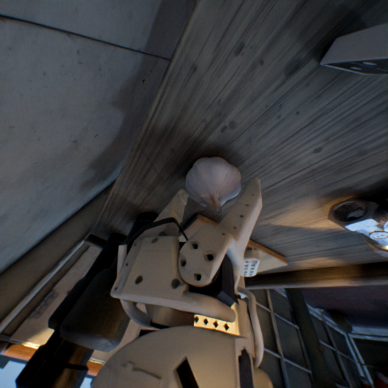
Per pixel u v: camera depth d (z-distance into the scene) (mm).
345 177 120
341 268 197
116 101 204
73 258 608
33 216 226
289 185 135
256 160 125
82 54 123
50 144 155
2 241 207
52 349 155
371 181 119
